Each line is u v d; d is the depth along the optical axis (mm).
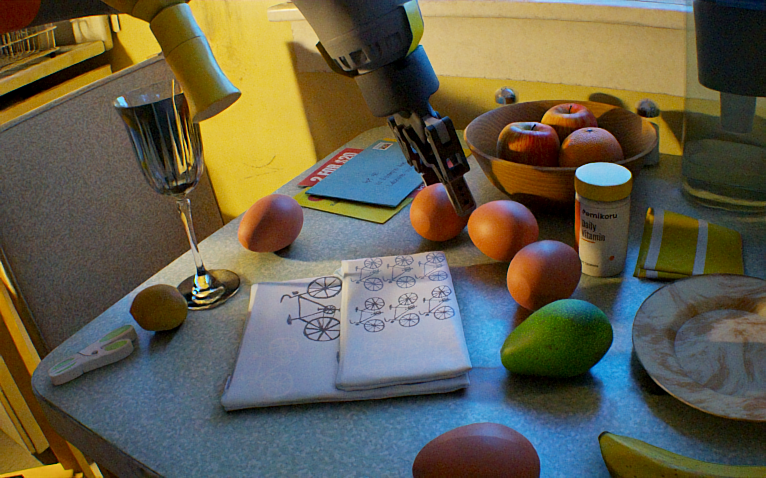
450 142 599
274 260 688
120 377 531
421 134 620
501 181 693
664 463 342
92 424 476
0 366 1200
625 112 764
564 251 535
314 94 1145
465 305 577
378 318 553
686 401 407
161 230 1008
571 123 727
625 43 807
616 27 803
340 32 574
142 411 489
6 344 963
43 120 811
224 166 1360
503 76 926
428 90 611
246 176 1338
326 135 1175
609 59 830
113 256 926
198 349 560
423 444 435
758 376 429
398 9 570
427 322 535
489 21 895
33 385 529
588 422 431
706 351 466
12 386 1231
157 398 503
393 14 568
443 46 953
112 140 922
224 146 1331
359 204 780
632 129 749
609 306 547
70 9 522
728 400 403
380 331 535
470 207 644
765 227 625
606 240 566
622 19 764
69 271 860
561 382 472
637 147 729
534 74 899
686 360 462
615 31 806
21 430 1259
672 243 606
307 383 488
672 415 420
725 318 497
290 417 473
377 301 575
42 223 819
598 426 425
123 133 939
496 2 844
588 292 570
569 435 423
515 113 818
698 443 392
